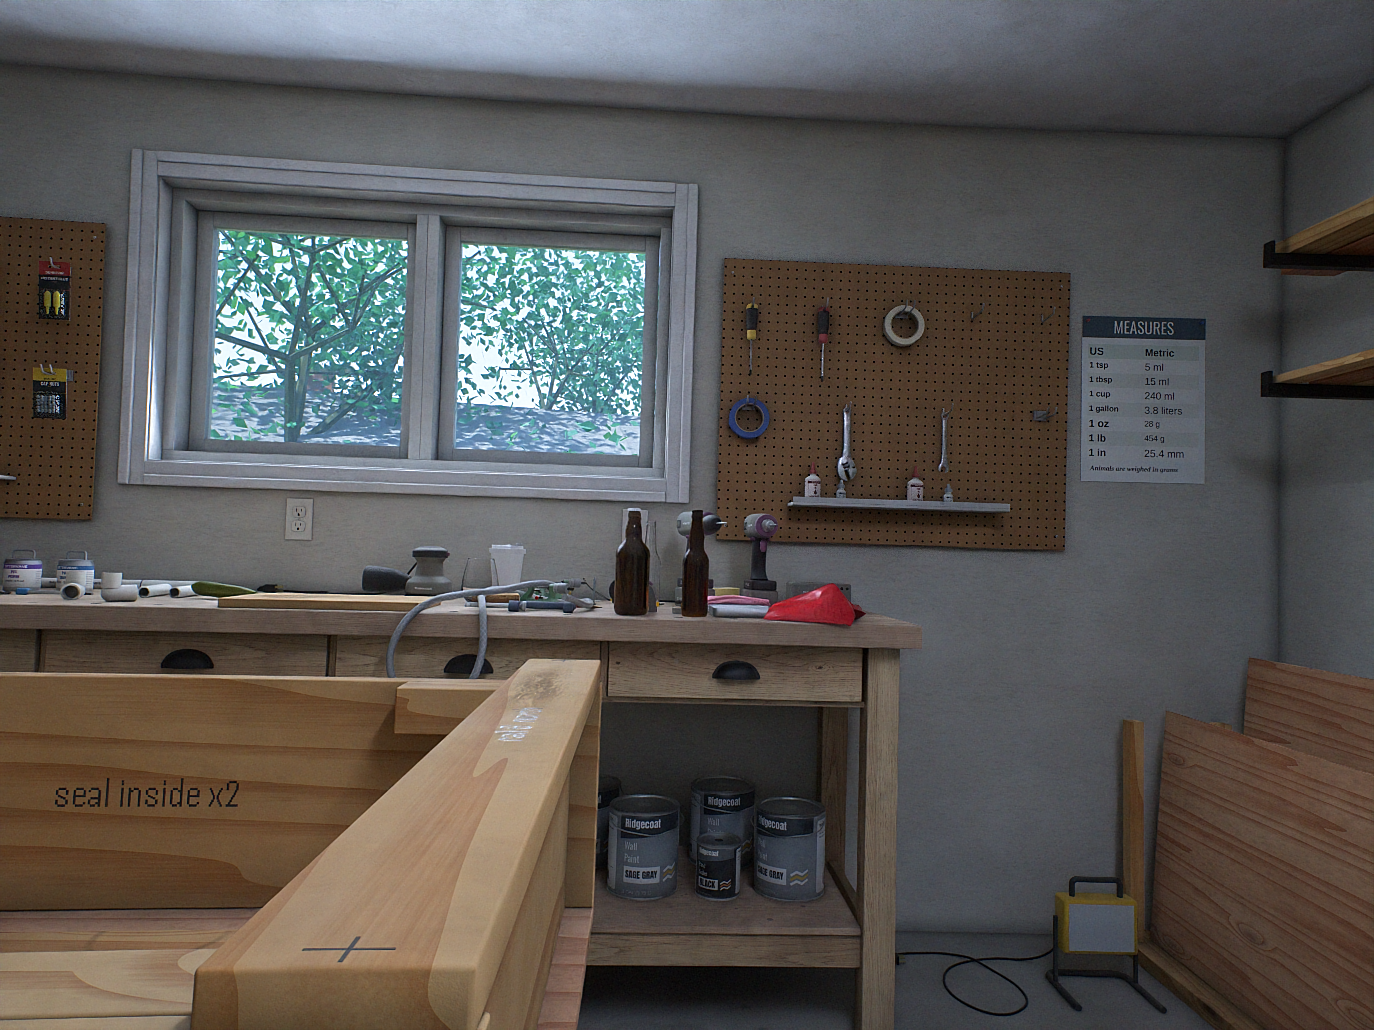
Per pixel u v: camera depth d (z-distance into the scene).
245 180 2.555
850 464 2.579
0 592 2.130
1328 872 1.923
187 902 0.774
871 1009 1.968
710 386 2.616
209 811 0.777
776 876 2.130
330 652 1.957
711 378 2.617
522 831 0.321
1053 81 2.428
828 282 2.621
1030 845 2.619
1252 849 2.149
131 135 2.553
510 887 0.275
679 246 2.614
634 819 2.110
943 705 2.620
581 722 0.574
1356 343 2.431
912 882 2.598
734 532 2.581
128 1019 0.230
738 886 2.144
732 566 2.601
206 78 2.564
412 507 2.559
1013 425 2.635
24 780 0.770
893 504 2.509
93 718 0.775
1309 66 2.346
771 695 1.991
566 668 0.755
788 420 2.600
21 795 0.770
